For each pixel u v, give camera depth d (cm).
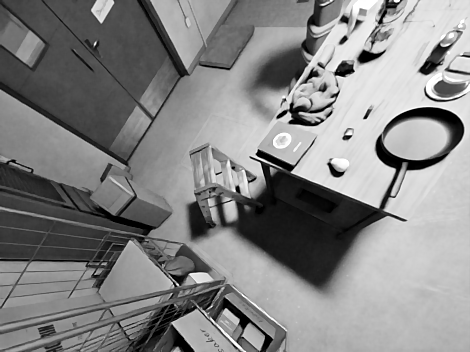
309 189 123.8
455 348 112.2
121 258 125.9
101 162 250.0
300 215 167.3
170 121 274.7
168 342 85.6
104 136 251.1
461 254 120.3
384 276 133.5
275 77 214.8
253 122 212.6
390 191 65.3
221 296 162.9
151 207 199.3
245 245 182.0
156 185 254.6
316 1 125.0
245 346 105.0
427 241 128.5
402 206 68.0
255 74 228.3
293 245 163.8
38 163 201.3
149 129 291.4
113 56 214.7
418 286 125.1
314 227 160.2
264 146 93.0
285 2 235.9
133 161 289.0
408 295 126.1
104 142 255.0
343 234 134.4
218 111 239.3
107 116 241.5
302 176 85.7
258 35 241.8
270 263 168.2
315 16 132.2
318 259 153.2
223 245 191.7
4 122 168.5
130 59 228.4
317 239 157.0
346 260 145.1
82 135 230.5
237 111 226.2
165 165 256.6
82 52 194.2
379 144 75.8
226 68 252.0
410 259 129.9
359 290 137.5
